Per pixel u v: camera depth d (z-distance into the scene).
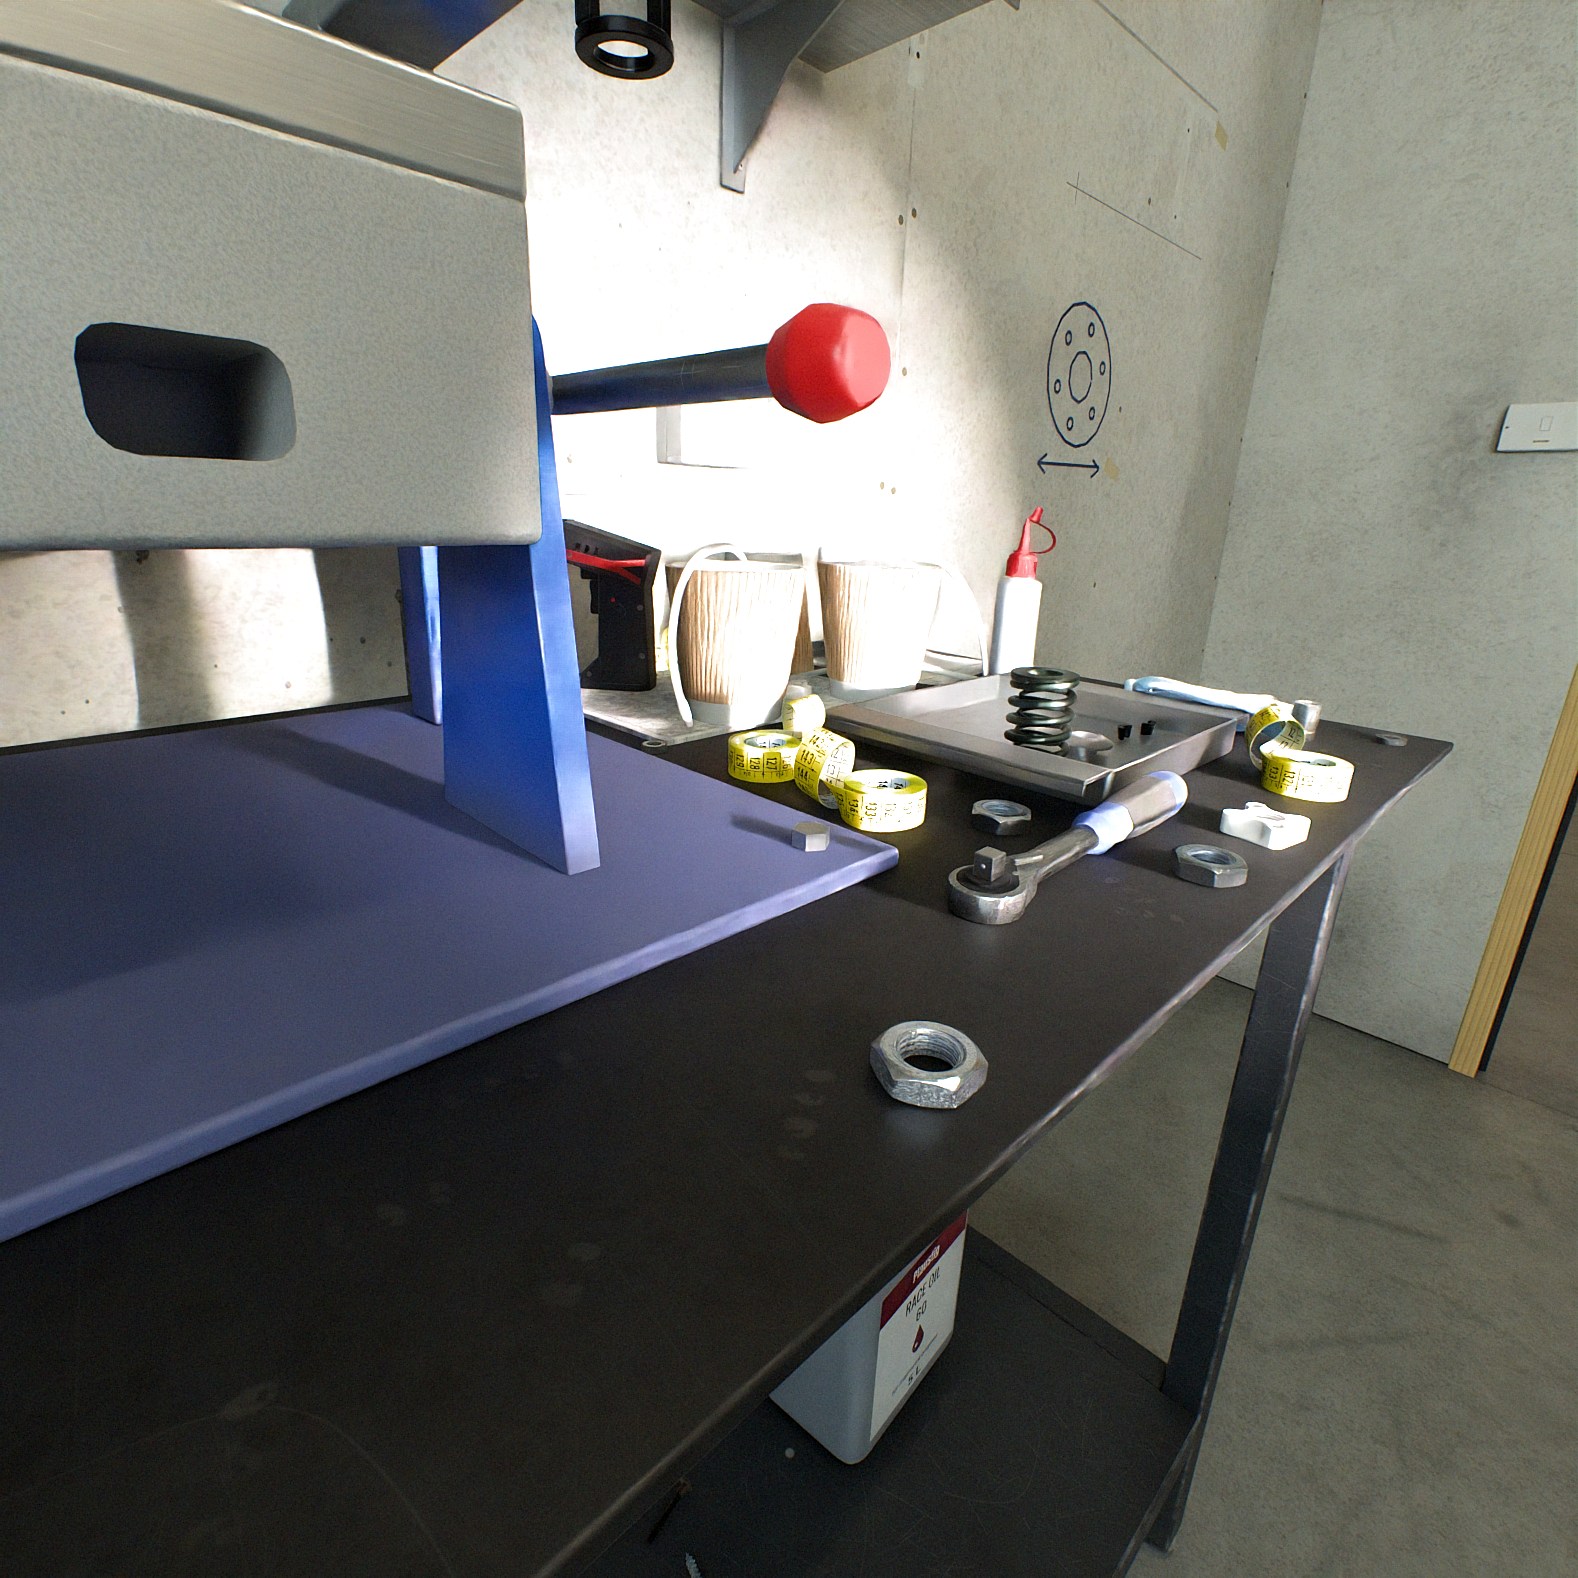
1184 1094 1.674
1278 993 0.720
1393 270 1.598
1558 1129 1.613
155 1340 0.167
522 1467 0.147
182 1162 0.207
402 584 0.566
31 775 0.450
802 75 0.829
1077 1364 0.904
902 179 0.954
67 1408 0.154
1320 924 0.687
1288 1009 0.717
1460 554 1.607
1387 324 1.619
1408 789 0.557
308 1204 0.199
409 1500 0.142
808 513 0.977
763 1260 0.189
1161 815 0.447
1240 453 1.835
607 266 0.737
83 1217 0.194
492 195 0.232
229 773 0.464
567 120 0.683
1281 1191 1.439
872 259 0.951
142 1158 0.201
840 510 1.013
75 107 0.172
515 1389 0.160
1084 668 1.557
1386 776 0.568
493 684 0.369
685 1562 0.724
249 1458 0.147
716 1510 0.761
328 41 0.199
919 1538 0.746
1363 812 0.496
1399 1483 1.009
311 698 0.654
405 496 0.235
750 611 0.585
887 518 1.076
